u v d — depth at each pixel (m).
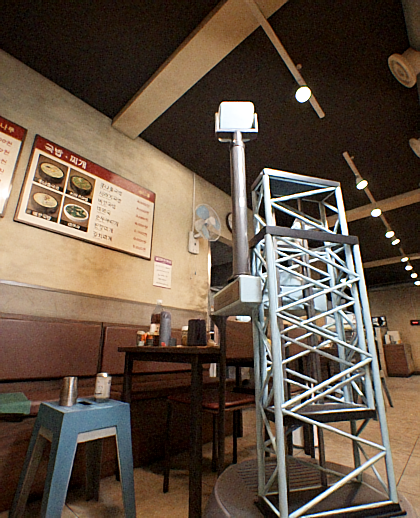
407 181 3.301
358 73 1.998
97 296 2.014
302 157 2.925
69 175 2.018
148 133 2.612
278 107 2.312
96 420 1.014
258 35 1.762
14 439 1.177
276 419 0.632
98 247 2.106
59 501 0.851
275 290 0.744
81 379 1.762
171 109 2.343
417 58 1.619
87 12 1.632
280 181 0.892
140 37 1.777
